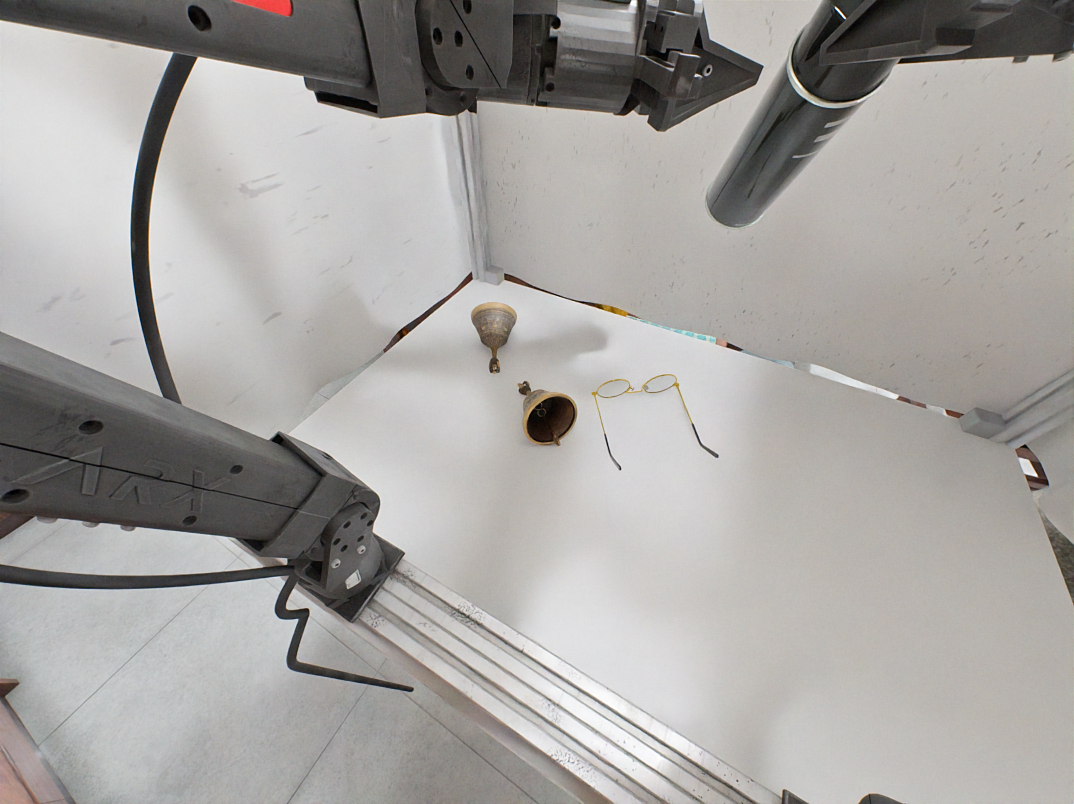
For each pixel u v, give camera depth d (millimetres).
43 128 255
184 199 340
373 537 347
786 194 460
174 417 171
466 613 334
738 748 300
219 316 390
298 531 238
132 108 292
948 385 512
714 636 350
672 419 520
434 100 185
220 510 193
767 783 287
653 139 486
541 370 582
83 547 1174
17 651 995
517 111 539
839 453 485
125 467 151
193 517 186
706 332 639
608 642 346
